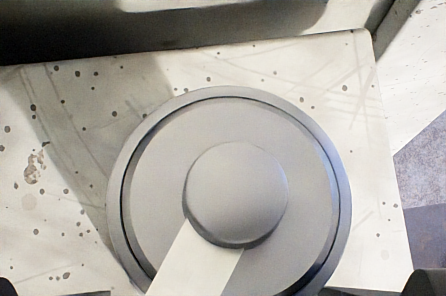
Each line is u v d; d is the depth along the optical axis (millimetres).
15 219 306
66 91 316
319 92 327
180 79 322
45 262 305
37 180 309
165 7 340
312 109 326
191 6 343
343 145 324
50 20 336
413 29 362
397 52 389
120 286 306
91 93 317
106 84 318
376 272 317
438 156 1275
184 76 322
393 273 318
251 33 383
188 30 367
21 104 314
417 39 376
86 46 368
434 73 434
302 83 327
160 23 355
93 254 307
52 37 353
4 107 313
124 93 318
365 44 333
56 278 304
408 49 388
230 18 361
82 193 310
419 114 518
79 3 324
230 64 325
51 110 314
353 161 324
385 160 325
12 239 305
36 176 310
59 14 332
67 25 343
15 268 303
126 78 320
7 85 314
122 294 306
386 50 387
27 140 311
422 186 1265
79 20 340
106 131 315
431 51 397
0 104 313
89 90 317
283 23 377
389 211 322
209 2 341
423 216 1260
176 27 362
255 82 325
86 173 312
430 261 1250
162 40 374
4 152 310
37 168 310
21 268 304
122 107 317
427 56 403
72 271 305
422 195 1264
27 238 306
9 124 312
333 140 324
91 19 341
